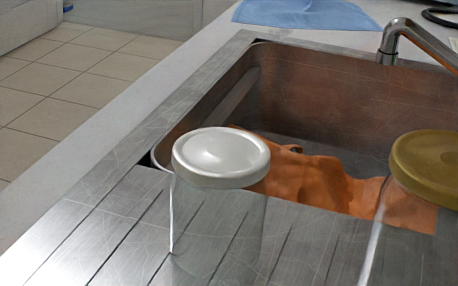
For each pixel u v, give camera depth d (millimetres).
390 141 920
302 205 525
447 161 347
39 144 2291
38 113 2523
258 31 954
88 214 490
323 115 938
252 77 879
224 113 773
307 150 942
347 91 905
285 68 922
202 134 434
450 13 1159
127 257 447
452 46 964
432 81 852
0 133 2345
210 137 431
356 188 835
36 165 555
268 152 416
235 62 822
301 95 935
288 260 457
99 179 537
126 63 3089
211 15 3175
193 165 394
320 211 519
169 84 743
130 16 3811
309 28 984
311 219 507
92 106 2617
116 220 487
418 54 916
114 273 430
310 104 937
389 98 887
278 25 986
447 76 841
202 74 772
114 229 476
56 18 3502
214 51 858
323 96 923
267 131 983
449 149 362
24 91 2713
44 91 2724
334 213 517
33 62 3029
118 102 688
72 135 612
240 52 853
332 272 448
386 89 882
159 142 609
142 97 705
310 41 919
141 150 589
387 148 927
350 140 943
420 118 885
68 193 514
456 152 357
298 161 766
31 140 2314
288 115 959
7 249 445
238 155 411
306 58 903
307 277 441
